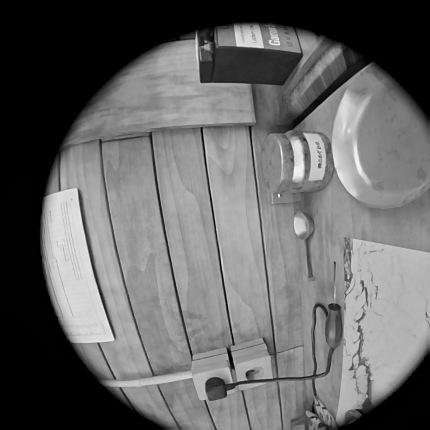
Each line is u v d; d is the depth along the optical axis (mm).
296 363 446
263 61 209
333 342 270
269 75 239
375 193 167
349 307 252
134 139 308
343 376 278
